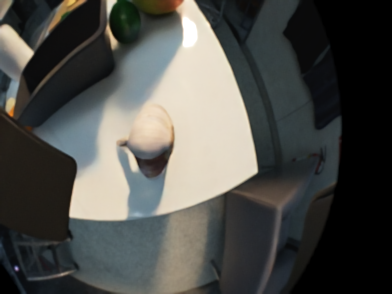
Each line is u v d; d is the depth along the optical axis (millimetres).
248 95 991
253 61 969
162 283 708
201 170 129
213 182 124
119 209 128
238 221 406
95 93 165
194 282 673
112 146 145
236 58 1093
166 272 740
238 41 1143
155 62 164
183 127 141
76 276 728
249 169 120
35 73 154
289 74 488
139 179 134
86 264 785
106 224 888
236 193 473
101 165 141
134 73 163
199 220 827
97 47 108
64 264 765
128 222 881
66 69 107
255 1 1056
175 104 148
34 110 120
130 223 878
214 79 149
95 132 152
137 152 86
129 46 176
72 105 167
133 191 132
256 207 298
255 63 943
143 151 83
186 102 147
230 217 493
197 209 850
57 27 125
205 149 133
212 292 501
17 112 113
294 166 323
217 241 756
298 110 445
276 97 730
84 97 166
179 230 828
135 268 771
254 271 181
